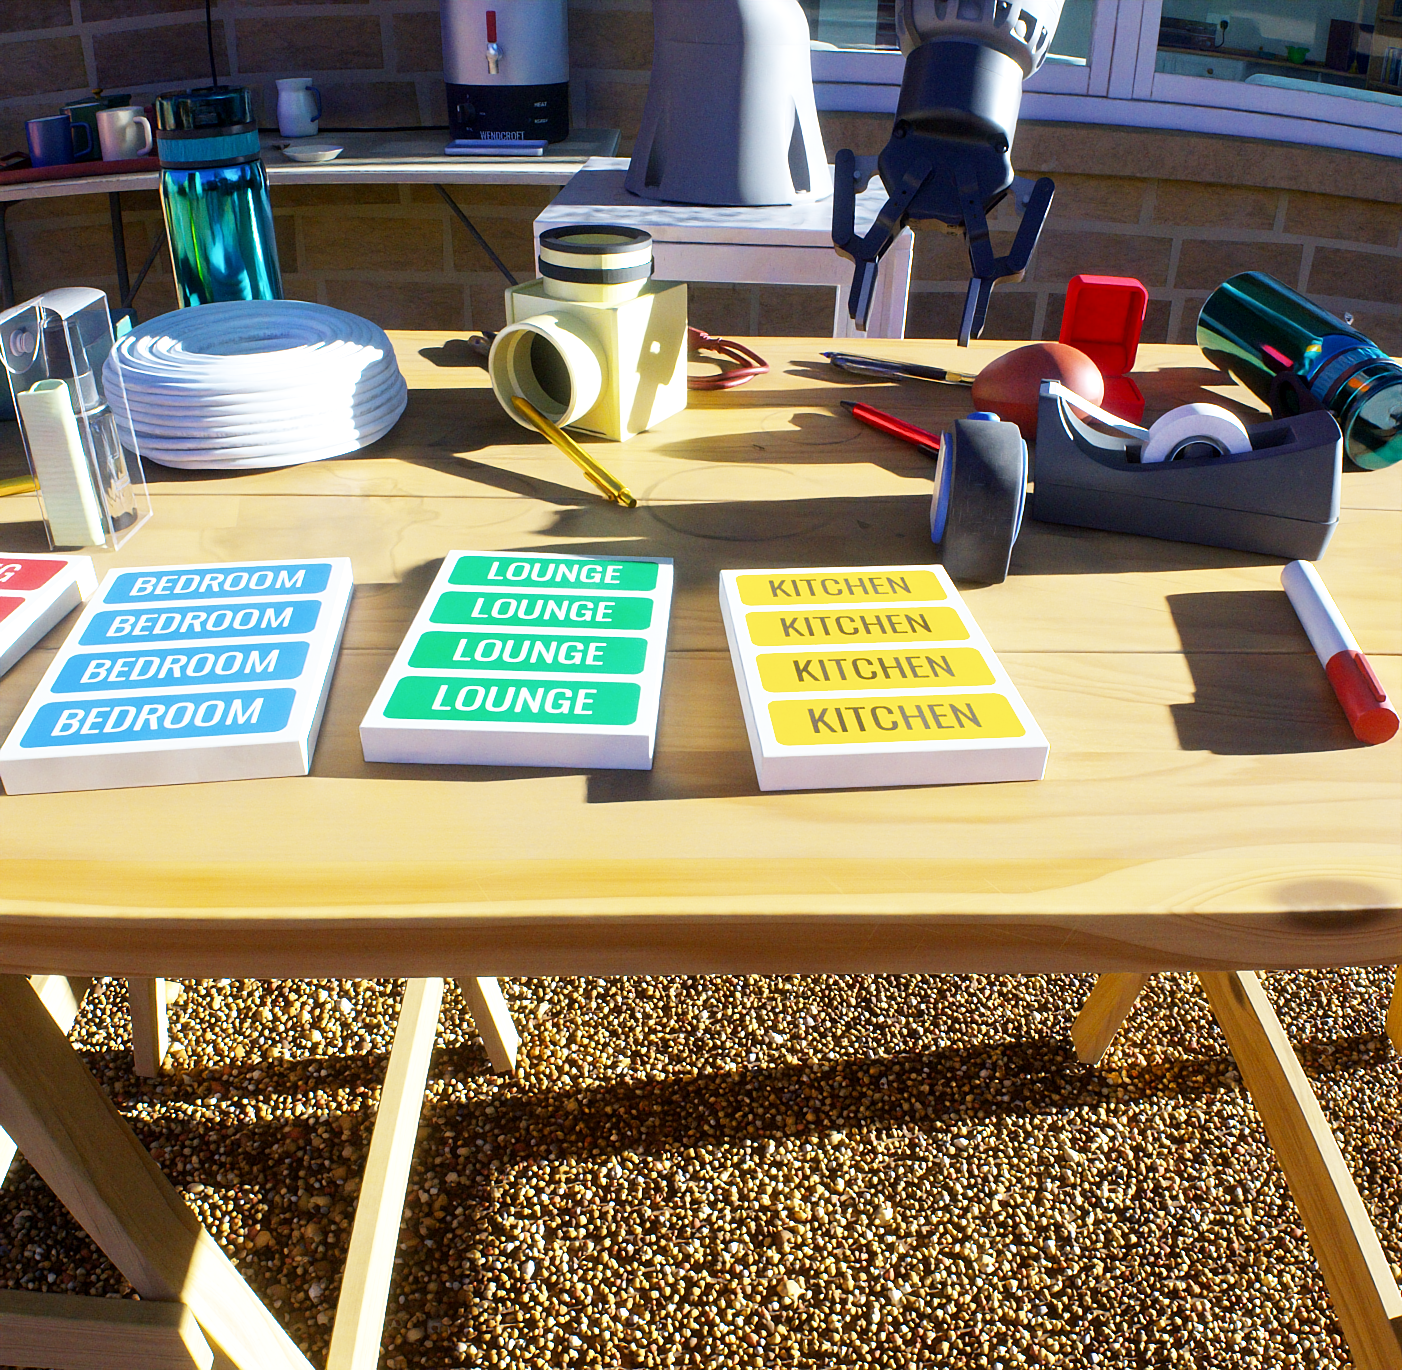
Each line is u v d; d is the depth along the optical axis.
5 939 0.359
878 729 0.422
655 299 0.702
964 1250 1.081
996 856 0.388
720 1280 1.058
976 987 1.365
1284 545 0.587
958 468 0.535
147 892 0.364
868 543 0.597
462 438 0.711
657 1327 1.014
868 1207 1.119
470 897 0.365
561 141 2.165
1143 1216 1.112
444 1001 1.333
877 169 0.724
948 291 2.596
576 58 2.322
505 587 0.510
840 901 0.367
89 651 0.456
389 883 0.370
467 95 2.057
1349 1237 0.764
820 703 0.436
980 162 0.706
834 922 0.365
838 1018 1.324
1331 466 0.563
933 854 0.388
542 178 1.863
